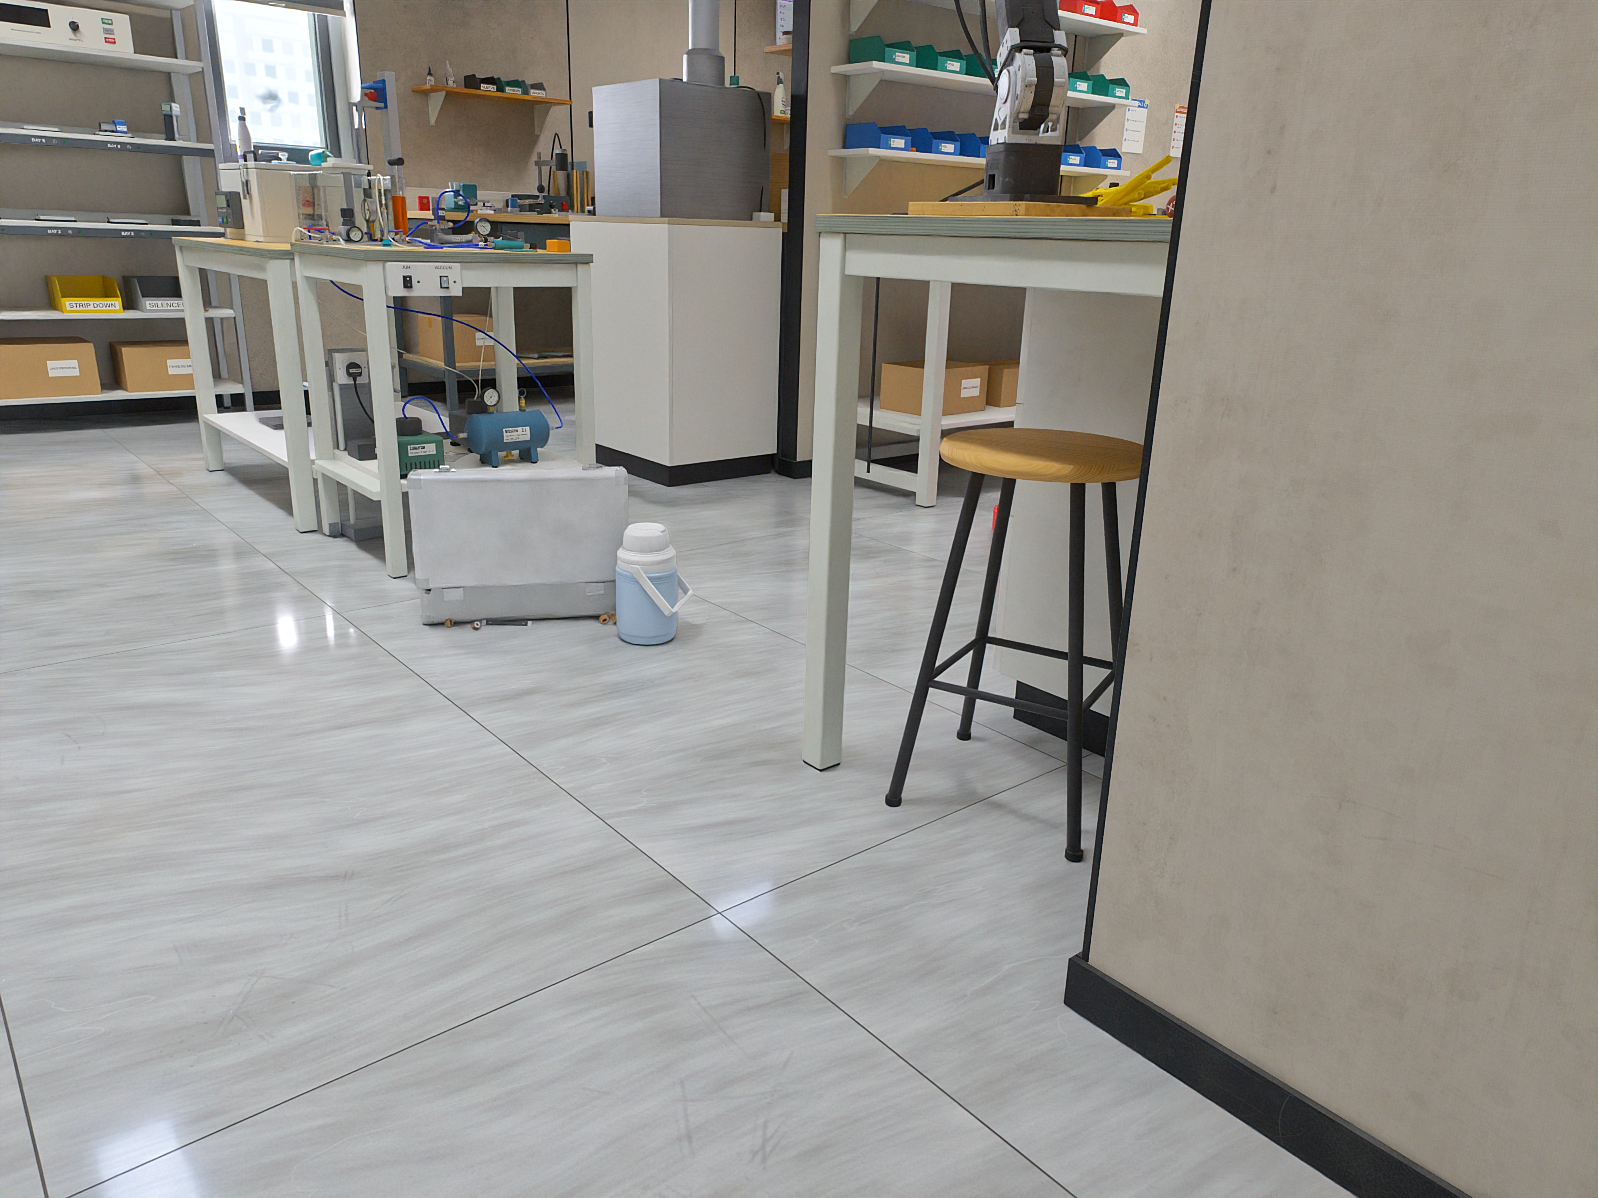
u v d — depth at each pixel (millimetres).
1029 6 1515
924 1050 1273
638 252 3847
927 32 4051
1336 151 965
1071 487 1605
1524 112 859
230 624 2518
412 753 1938
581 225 4104
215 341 5145
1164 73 4951
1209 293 1072
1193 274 1081
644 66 6191
